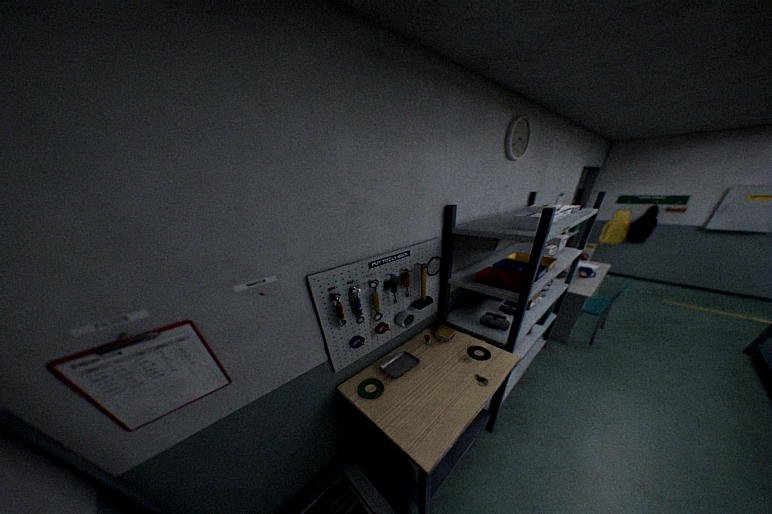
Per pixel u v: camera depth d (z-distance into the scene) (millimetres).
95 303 475
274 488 1028
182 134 476
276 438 935
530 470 1342
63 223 415
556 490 1252
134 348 537
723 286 3111
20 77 346
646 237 3357
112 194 442
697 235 3080
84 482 557
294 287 761
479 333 1367
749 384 1816
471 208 1341
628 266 3677
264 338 752
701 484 1252
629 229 3494
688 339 2326
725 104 1624
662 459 1367
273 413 881
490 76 1018
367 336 1076
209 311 619
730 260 2983
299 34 548
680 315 2715
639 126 2282
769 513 1137
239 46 488
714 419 1574
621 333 2453
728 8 649
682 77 1118
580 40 773
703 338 2331
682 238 3179
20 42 337
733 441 1442
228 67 487
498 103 1169
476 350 1256
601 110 1644
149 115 439
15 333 421
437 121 934
